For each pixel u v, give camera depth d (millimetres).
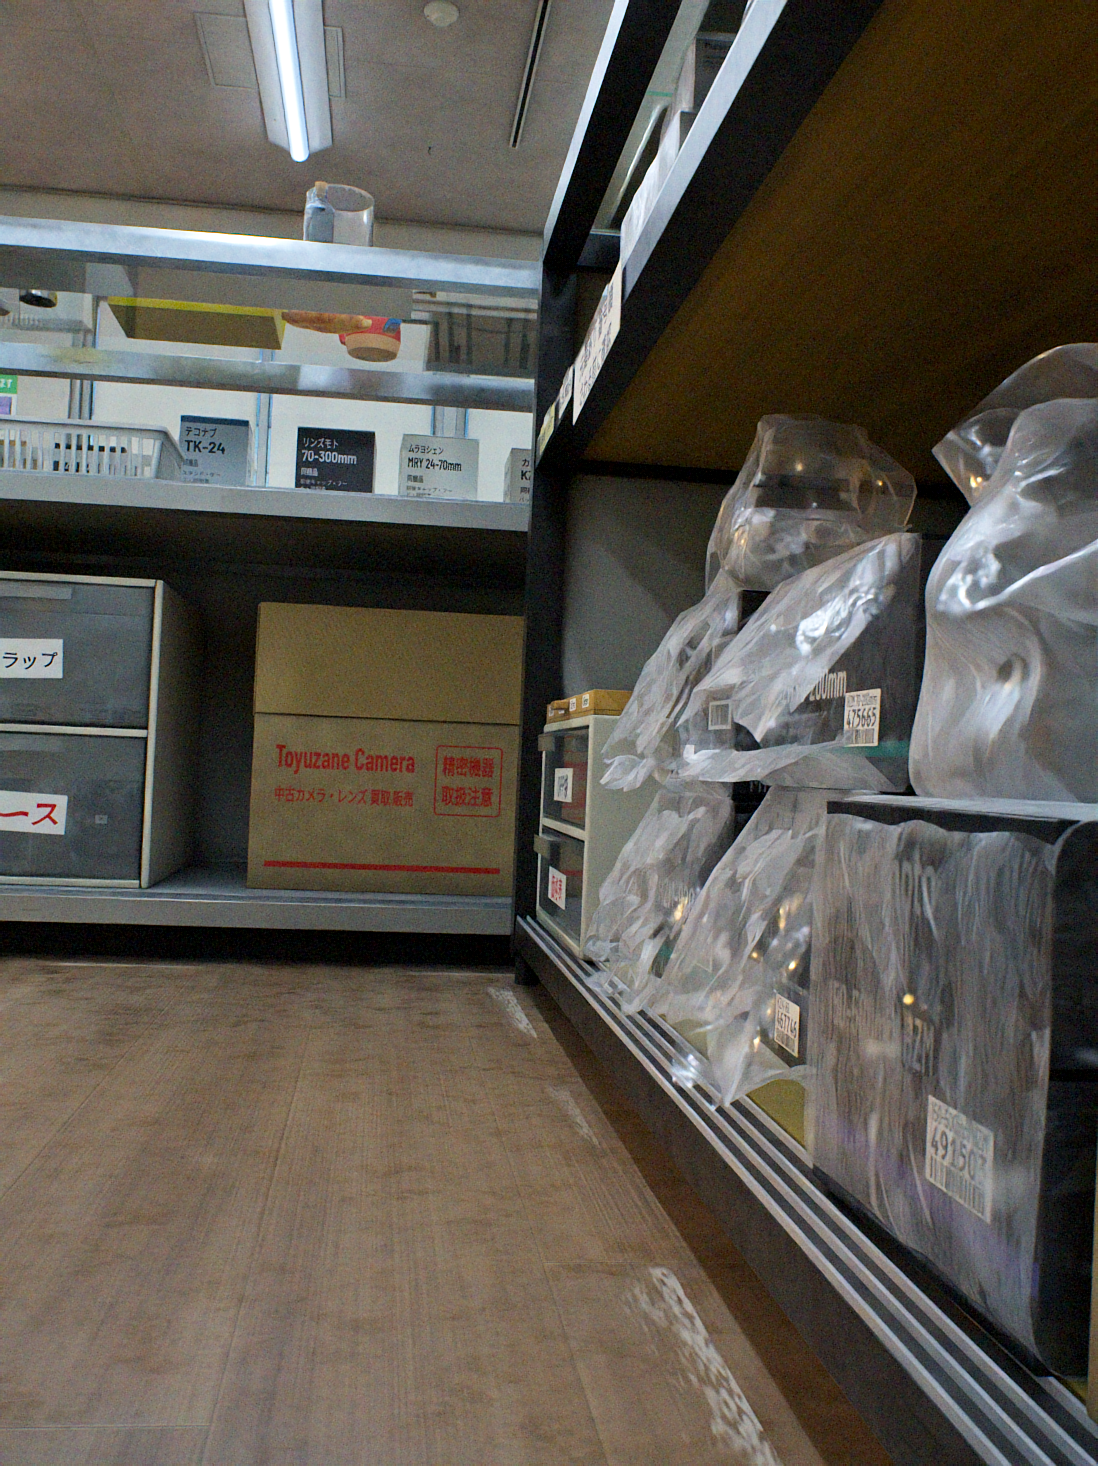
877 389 1273
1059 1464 355
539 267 1634
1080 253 927
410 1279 672
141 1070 1086
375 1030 1290
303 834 1775
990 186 829
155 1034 1227
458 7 3927
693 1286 679
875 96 726
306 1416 527
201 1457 492
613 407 1378
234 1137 908
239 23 4056
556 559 1600
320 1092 1041
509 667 1810
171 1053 1153
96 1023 1264
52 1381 546
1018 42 666
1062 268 955
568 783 1364
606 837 1233
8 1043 1162
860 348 1154
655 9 1059
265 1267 679
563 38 4072
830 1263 499
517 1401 547
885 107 738
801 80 679
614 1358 591
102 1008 1338
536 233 5583
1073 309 1036
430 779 1797
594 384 1237
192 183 5229
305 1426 519
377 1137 924
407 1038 1259
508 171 5010
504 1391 556
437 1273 682
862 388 1272
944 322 1079
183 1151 871
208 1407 530
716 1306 654
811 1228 537
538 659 1594
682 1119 712
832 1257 505
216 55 4249
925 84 711
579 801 1584
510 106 4511
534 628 1595
